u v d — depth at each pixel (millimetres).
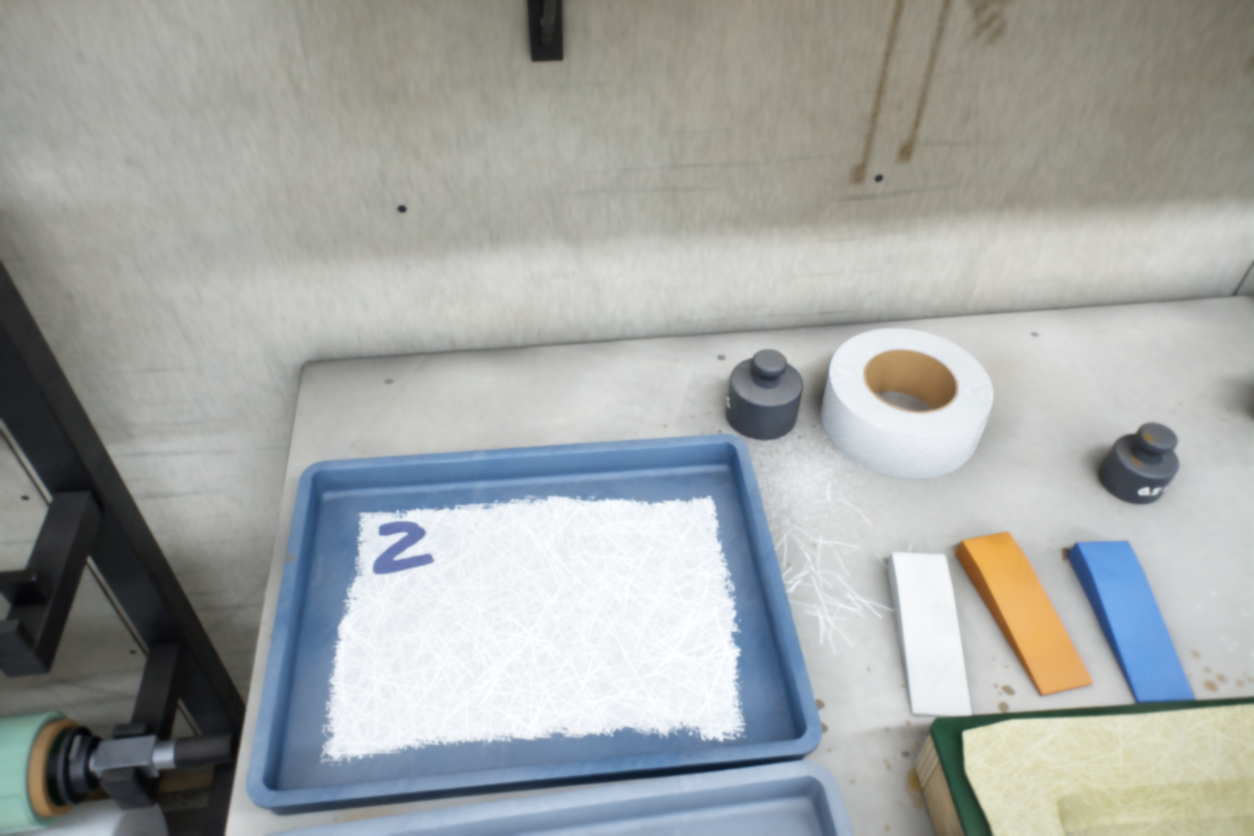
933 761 599
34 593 734
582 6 705
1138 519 787
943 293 947
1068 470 823
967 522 781
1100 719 590
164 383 907
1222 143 863
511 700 659
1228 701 607
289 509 780
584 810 586
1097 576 723
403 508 777
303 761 630
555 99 753
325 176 776
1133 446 793
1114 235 922
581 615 708
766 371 805
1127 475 783
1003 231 902
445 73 728
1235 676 689
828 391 833
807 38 744
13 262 798
